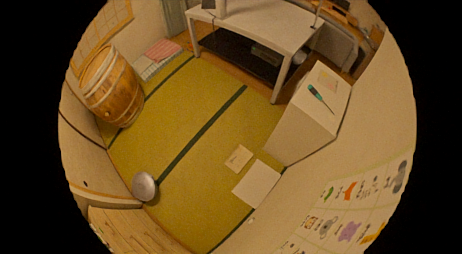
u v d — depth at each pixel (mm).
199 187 1399
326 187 467
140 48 1929
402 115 180
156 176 1417
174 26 2034
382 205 130
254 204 1318
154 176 1415
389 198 118
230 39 1825
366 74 618
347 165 420
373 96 440
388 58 309
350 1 2239
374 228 102
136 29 1583
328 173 537
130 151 1501
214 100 1746
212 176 1443
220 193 1383
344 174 400
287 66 1158
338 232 215
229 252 767
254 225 913
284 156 1307
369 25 2427
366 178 262
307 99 745
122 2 865
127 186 1338
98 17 627
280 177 1443
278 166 1484
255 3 1357
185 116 1671
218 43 1792
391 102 266
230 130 1618
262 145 1563
